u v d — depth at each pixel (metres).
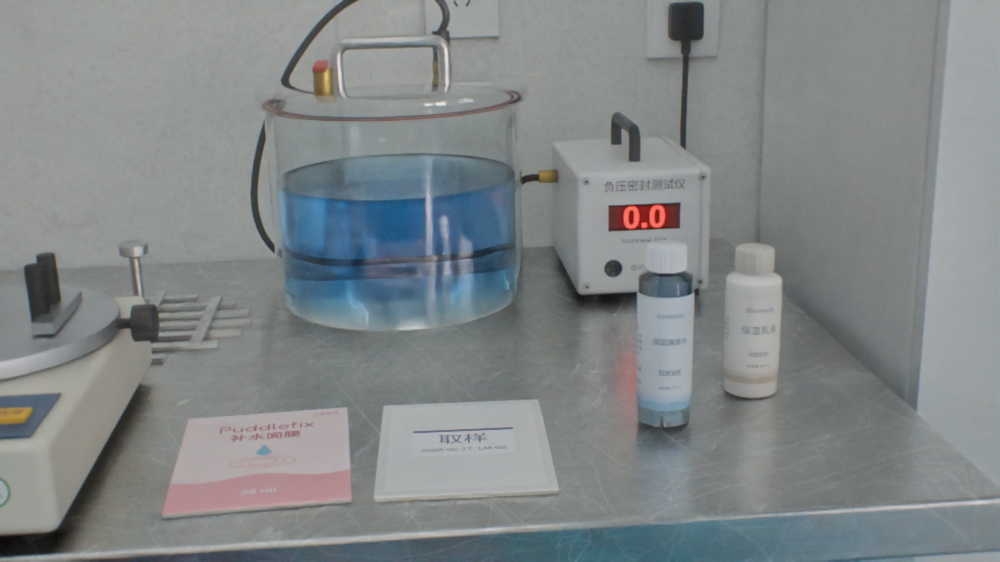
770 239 1.342
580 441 0.840
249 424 0.874
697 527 0.730
